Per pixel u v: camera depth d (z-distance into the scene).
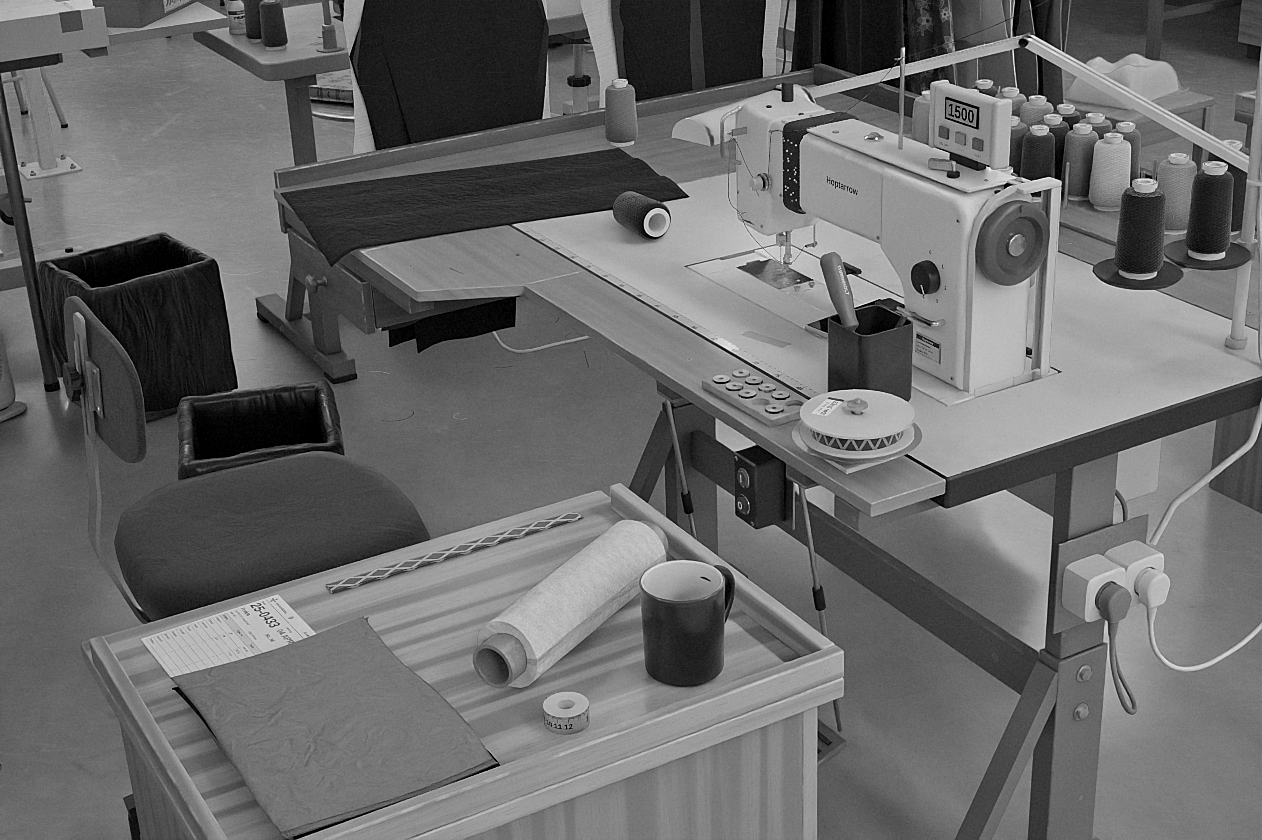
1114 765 2.840
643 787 1.657
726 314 2.521
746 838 1.748
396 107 3.297
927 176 2.226
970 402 2.224
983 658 2.547
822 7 3.789
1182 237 2.709
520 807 1.571
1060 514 2.279
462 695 1.716
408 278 2.703
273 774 1.570
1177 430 2.210
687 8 3.543
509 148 3.307
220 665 1.740
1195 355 2.327
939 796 2.786
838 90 2.738
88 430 2.446
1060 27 3.764
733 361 2.369
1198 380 2.256
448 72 3.330
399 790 1.548
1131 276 2.193
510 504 3.729
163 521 2.634
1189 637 3.168
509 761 1.617
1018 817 2.732
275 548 2.550
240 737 1.623
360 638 1.770
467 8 3.311
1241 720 2.937
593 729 1.657
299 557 2.519
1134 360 2.320
